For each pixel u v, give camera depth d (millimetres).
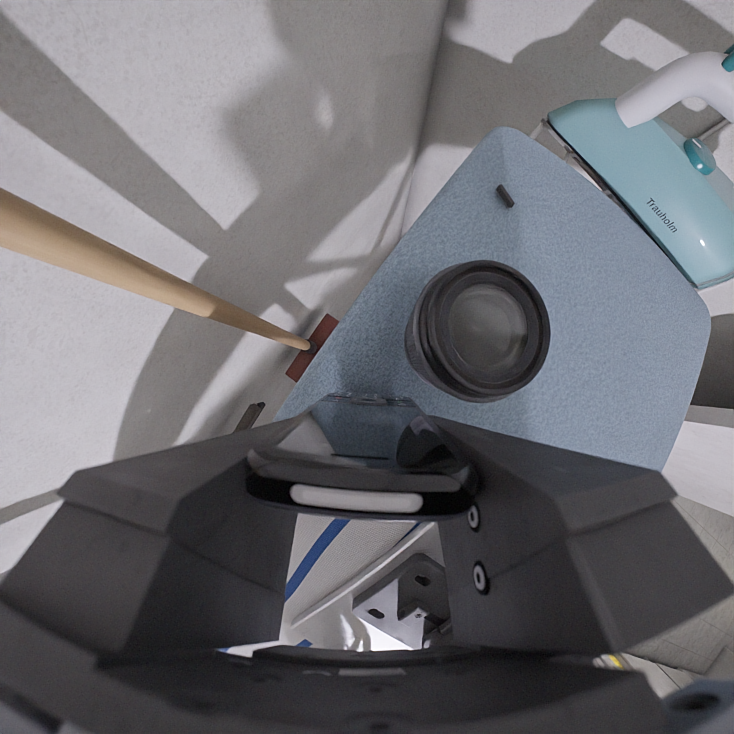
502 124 344
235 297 335
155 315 217
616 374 167
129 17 59
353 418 91
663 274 171
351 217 498
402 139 426
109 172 105
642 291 171
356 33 166
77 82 62
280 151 224
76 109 69
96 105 76
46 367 127
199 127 136
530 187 179
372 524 163
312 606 156
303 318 642
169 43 81
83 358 157
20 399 113
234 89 134
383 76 246
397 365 172
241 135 172
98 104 76
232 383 486
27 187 71
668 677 669
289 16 115
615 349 168
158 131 114
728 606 834
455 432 76
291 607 159
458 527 61
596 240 175
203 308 202
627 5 112
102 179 104
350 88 225
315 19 129
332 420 85
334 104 228
